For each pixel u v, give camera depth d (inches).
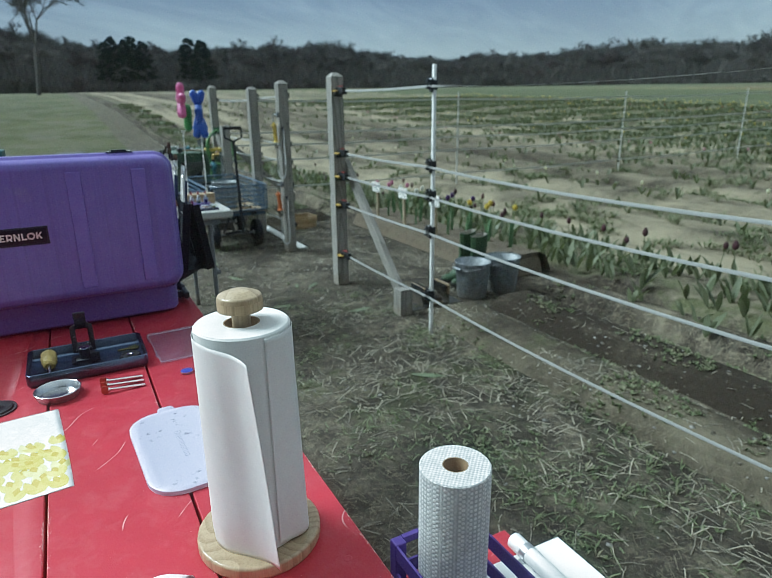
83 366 47.08
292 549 27.80
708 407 99.74
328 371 115.05
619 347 119.36
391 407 100.98
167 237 57.72
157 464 35.29
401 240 224.49
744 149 507.66
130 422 40.65
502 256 166.92
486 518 35.97
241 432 24.82
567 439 90.69
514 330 126.00
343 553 28.48
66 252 53.75
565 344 118.38
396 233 228.48
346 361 119.48
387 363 118.32
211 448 26.14
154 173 55.63
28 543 29.38
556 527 71.83
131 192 55.09
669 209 74.31
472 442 90.19
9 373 48.47
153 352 52.32
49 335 57.24
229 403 24.55
